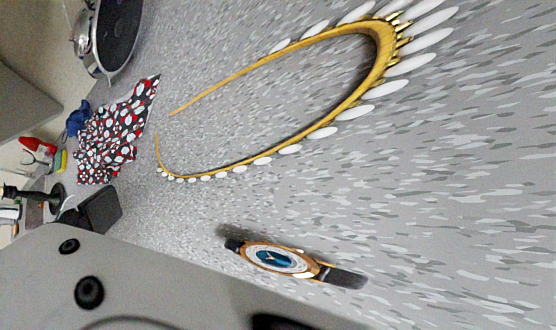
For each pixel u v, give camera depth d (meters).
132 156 0.270
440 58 0.125
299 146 0.140
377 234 0.122
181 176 0.199
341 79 0.140
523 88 0.114
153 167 0.240
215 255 0.168
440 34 0.123
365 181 0.126
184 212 0.195
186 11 0.245
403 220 0.119
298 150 0.143
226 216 0.165
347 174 0.130
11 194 0.458
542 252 0.107
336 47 0.146
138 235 0.248
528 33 0.117
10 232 1.747
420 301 0.116
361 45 0.140
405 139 0.123
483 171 0.113
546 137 0.110
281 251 0.123
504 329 0.109
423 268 0.116
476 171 0.114
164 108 0.240
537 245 0.107
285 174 0.145
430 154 0.119
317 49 0.151
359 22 0.140
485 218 0.111
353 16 0.142
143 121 0.263
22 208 1.239
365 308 0.124
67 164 0.543
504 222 0.110
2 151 0.792
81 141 0.433
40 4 0.318
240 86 0.177
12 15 0.331
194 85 0.211
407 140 0.123
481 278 0.111
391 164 0.123
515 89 0.114
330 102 0.140
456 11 0.125
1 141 0.344
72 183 0.488
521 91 0.114
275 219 0.144
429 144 0.120
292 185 0.142
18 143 0.723
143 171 0.255
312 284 0.133
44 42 0.362
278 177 0.146
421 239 0.117
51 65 0.401
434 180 0.117
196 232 0.183
